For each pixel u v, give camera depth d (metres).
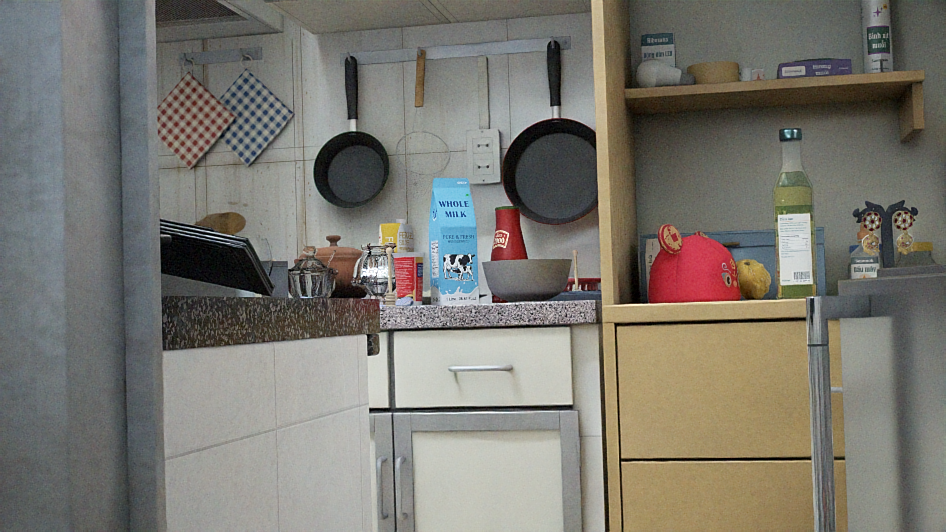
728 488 1.898
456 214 2.567
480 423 2.243
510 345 2.236
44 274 0.413
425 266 2.901
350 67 2.906
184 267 0.866
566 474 2.208
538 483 2.224
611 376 1.938
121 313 0.448
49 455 0.410
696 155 2.487
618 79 2.194
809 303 1.449
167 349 0.706
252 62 3.004
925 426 1.333
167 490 0.699
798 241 1.922
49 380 0.411
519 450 2.233
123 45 0.453
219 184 3.013
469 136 2.850
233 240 0.815
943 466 1.301
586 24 2.838
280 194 2.980
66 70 0.416
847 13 2.434
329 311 0.995
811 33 2.447
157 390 0.449
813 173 2.439
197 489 0.739
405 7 2.736
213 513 0.760
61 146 0.413
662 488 1.919
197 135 2.992
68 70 0.418
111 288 0.441
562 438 2.211
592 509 2.217
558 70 2.805
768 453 1.887
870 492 1.449
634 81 2.517
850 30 2.432
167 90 3.049
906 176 2.402
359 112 2.945
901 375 1.378
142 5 0.451
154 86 0.481
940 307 1.300
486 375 2.243
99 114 0.438
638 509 1.926
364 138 2.913
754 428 1.893
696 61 2.492
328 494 0.975
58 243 0.412
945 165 2.388
